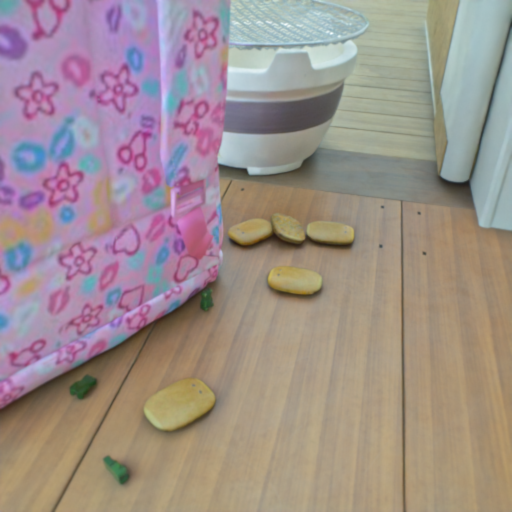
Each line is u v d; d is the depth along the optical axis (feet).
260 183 2.565
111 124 1.324
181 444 1.397
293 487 1.309
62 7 1.127
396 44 4.718
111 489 1.291
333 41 2.209
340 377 1.597
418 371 1.626
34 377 1.456
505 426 1.472
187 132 1.321
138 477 1.318
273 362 1.638
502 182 2.192
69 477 1.314
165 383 1.559
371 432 1.444
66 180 1.294
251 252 2.103
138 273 1.584
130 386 1.546
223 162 2.595
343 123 3.205
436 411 1.507
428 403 1.529
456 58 2.631
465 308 1.869
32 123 1.179
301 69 2.241
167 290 1.718
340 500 1.285
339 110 3.377
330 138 3.020
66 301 1.436
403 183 2.608
